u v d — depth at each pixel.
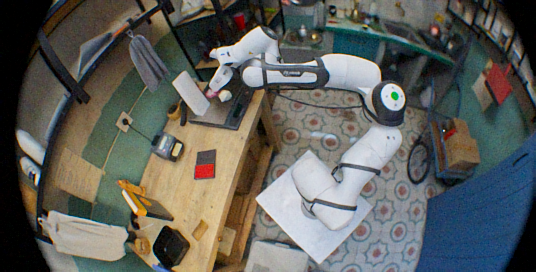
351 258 1.058
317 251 0.660
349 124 1.673
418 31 1.065
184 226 0.608
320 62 0.420
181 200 0.672
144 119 0.753
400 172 1.334
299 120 1.779
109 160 0.534
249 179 1.227
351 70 0.415
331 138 1.626
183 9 0.676
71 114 0.288
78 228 0.192
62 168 0.240
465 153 0.649
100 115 0.460
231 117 0.813
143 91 0.701
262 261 0.894
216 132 0.828
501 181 0.253
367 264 0.996
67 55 0.183
